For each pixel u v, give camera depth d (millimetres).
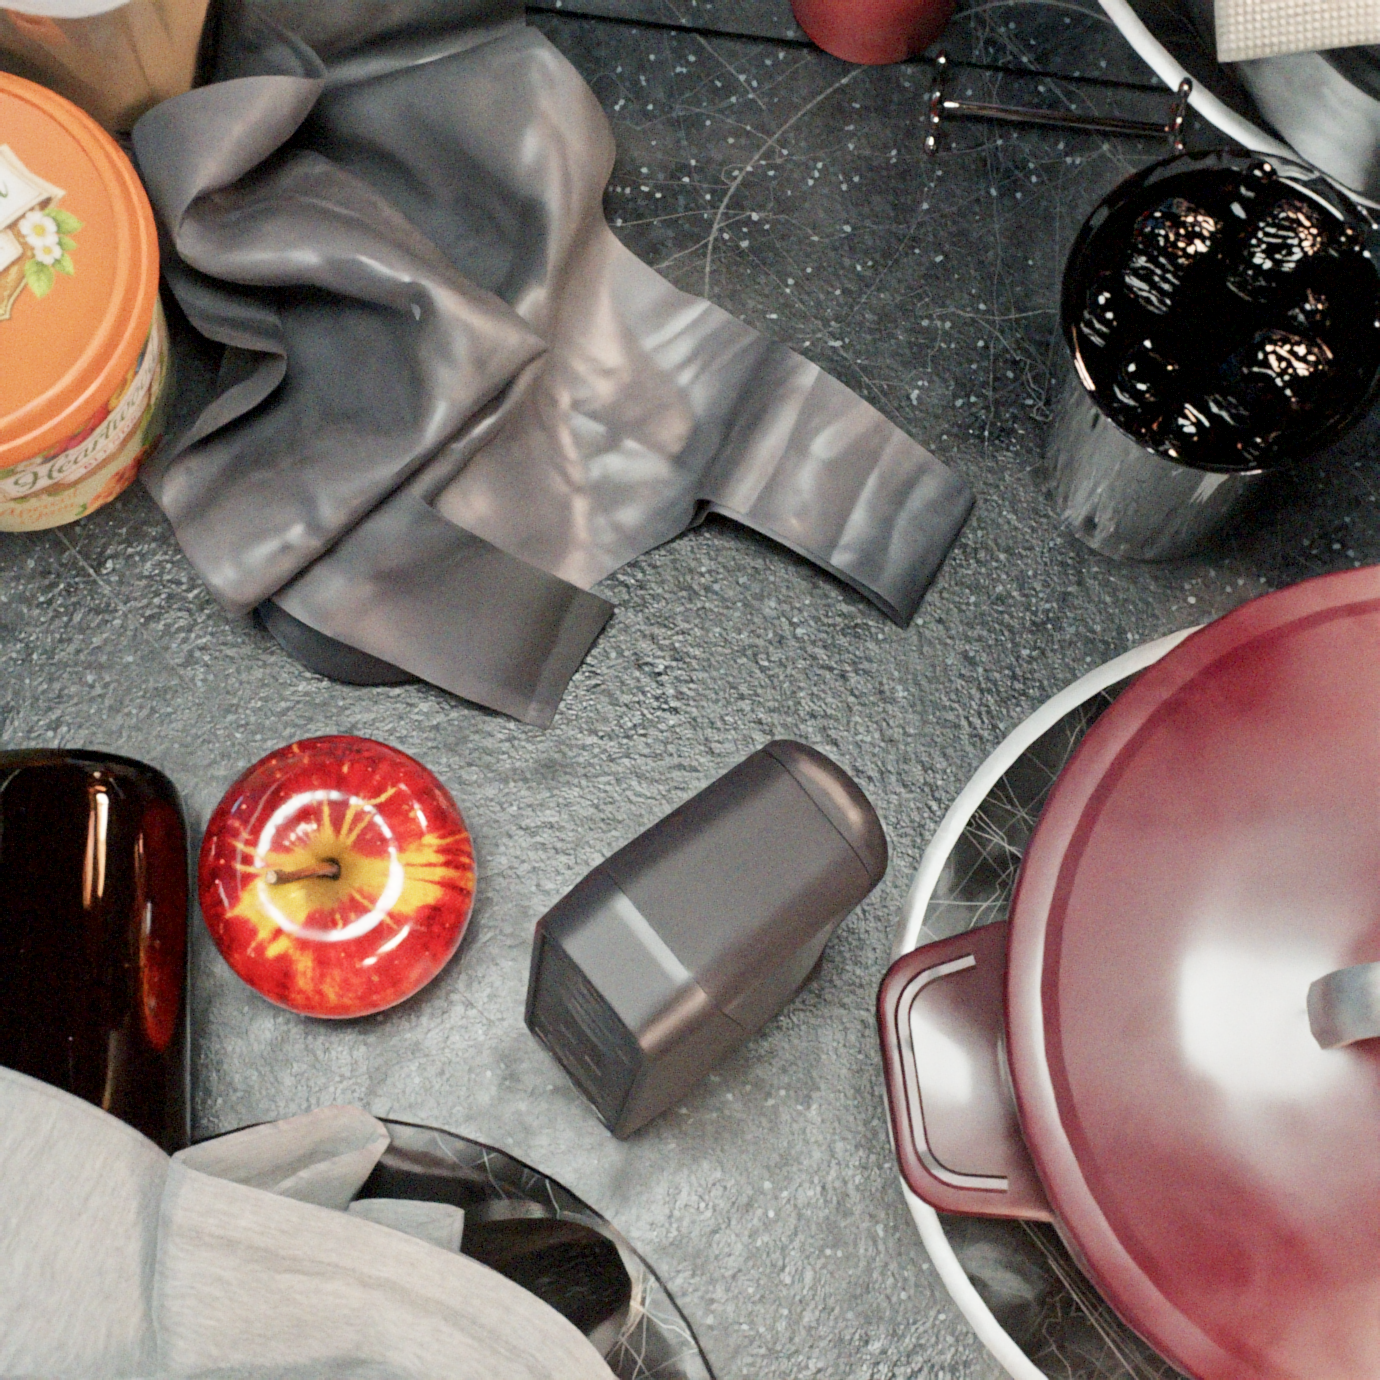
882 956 888
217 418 874
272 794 833
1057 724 901
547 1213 860
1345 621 759
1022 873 750
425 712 903
